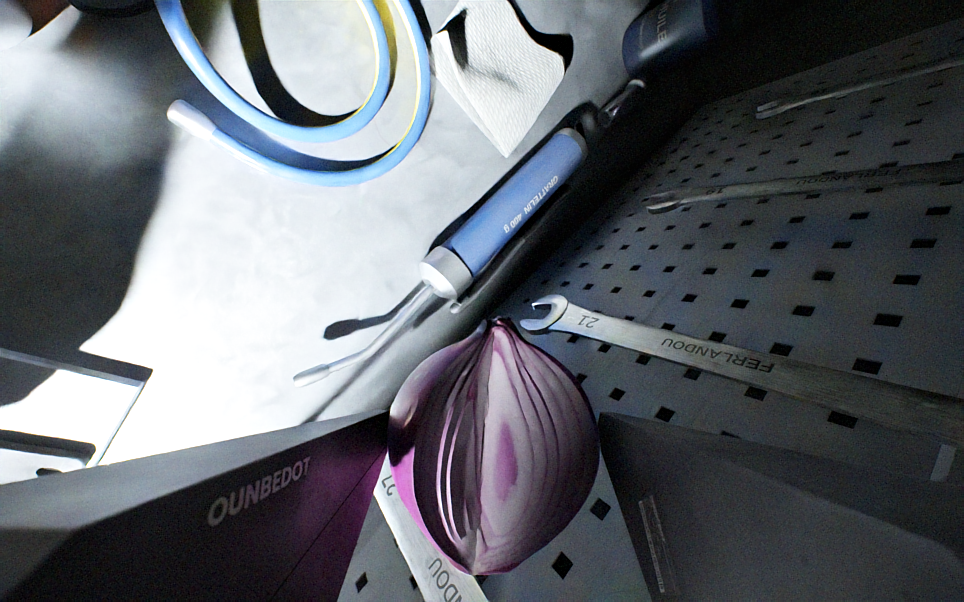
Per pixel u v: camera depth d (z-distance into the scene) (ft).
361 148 1.221
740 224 1.106
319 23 1.105
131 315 0.969
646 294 1.162
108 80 0.885
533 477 0.346
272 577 0.180
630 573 0.572
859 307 0.704
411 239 1.362
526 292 1.514
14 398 0.847
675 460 0.219
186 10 0.942
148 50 0.915
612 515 0.653
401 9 1.192
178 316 1.022
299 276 1.175
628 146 1.949
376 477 0.339
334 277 1.233
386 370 1.383
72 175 0.875
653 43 1.678
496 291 1.611
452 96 1.364
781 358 0.581
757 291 0.868
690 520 0.202
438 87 1.335
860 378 0.503
